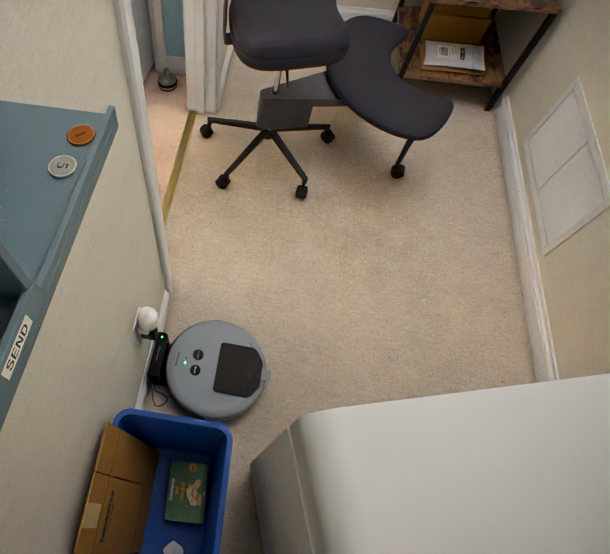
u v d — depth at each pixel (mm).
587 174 1377
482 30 1957
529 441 522
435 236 1698
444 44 1979
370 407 545
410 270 1632
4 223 346
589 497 494
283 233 1721
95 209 741
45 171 370
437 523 487
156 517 1272
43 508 734
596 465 508
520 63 1787
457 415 538
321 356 1488
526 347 1485
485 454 517
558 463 510
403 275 1623
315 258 1666
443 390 1426
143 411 1054
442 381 1439
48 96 527
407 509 494
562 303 1392
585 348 1271
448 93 2061
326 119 2002
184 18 1673
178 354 1411
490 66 1939
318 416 550
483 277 1611
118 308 982
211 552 950
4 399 283
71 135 386
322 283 1616
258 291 1607
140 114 857
